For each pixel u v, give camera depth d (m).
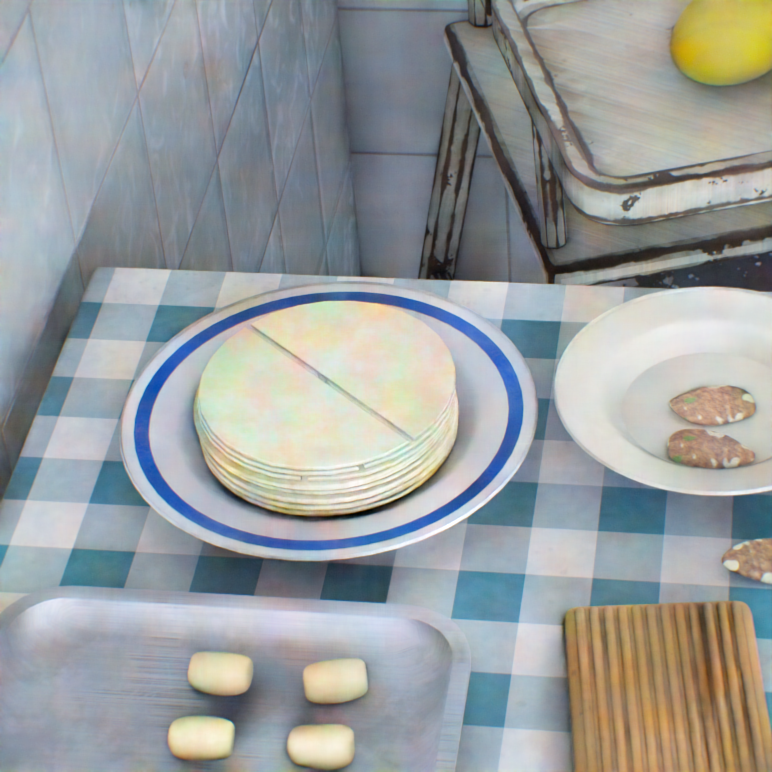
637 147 1.257
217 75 1.571
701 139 1.259
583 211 1.224
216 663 0.972
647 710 0.936
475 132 1.769
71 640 1.013
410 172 2.110
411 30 2.012
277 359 1.101
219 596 1.011
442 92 2.049
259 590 1.034
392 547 1.020
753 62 1.269
